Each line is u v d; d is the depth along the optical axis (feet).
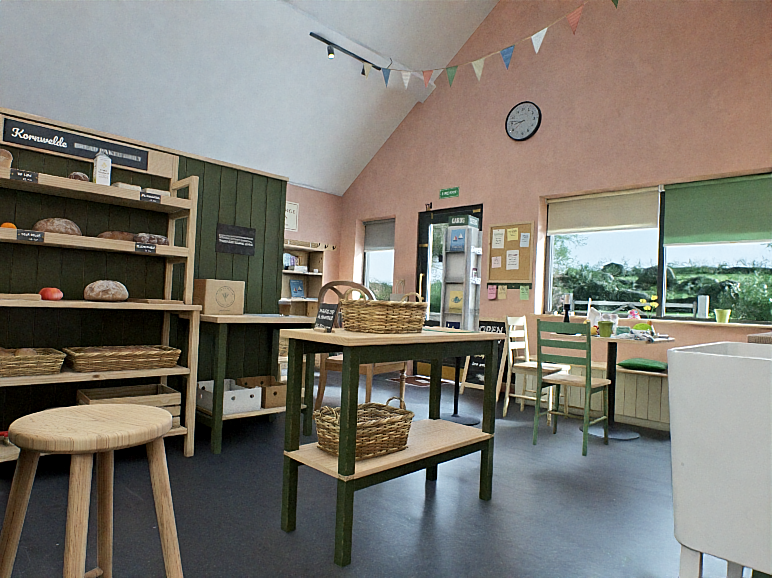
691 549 2.734
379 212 22.465
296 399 6.328
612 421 12.198
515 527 6.705
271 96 18.010
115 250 8.979
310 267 22.849
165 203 9.001
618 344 14.834
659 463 9.825
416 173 20.966
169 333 10.281
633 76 14.837
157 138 17.574
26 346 8.438
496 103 18.281
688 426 2.702
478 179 18.709
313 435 10.880
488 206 18.341
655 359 14.085
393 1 16.729
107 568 3.729
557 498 7.803
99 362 8.185
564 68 16.431
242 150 19.579
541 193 16.846
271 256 12.015
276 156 20.558
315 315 22.419
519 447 10.620
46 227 7.916
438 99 20.281
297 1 15.435
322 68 17.867
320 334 5.774
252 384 11.444
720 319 13.010
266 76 17.239
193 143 18.372
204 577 5.165
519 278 17.244
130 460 8.668
